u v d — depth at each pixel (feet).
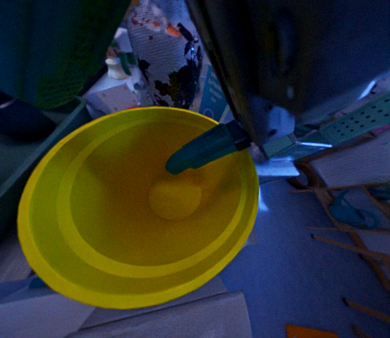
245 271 2.688
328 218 4.056
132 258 0.216
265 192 4.066
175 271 0.196
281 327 2.315
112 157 0.369
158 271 0.194
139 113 0.356
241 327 0.893
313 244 3.413
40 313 1.141
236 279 2.571
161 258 0.229
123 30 0.753
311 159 5.025
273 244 3.160
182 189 0.854
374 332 2.601
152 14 0.442
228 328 0.876
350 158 3.730
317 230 3.699
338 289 2.912
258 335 2.188
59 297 1.247
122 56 0.808
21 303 1.180
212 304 0.932
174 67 0.550
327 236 3.661
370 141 3.564
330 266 3.176
